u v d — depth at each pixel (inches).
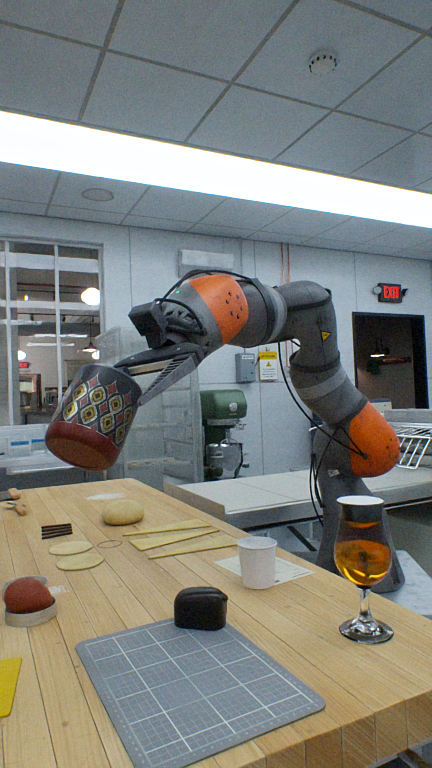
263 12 75.83
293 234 182.68
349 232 182.81
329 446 52.35
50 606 31.79
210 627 29.10
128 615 31.89
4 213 150.29
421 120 108.13
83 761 19.13
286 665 25.34
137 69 87.87
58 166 122.25
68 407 22.68
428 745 26.18
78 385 23.47
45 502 68.81
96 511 62.02
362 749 21.05
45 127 104.68
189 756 19.04
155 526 53.70
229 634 28.62
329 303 46.49
